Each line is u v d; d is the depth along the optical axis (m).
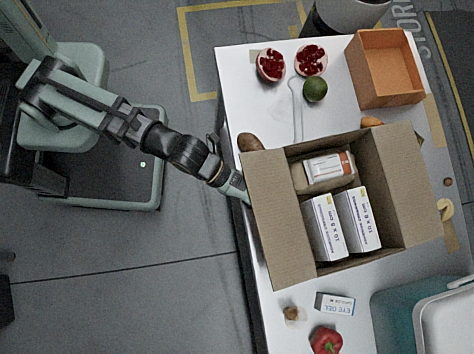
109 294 1.790
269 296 0.992
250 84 1.110
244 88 1.106
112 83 2.009
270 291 0.995
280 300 0.991
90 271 1.806
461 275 1.034
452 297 0.713
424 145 1.109
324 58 1.075
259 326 1.593
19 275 1.773
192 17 2.120
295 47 1.145
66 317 1.750
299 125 1.094
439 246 1.048
